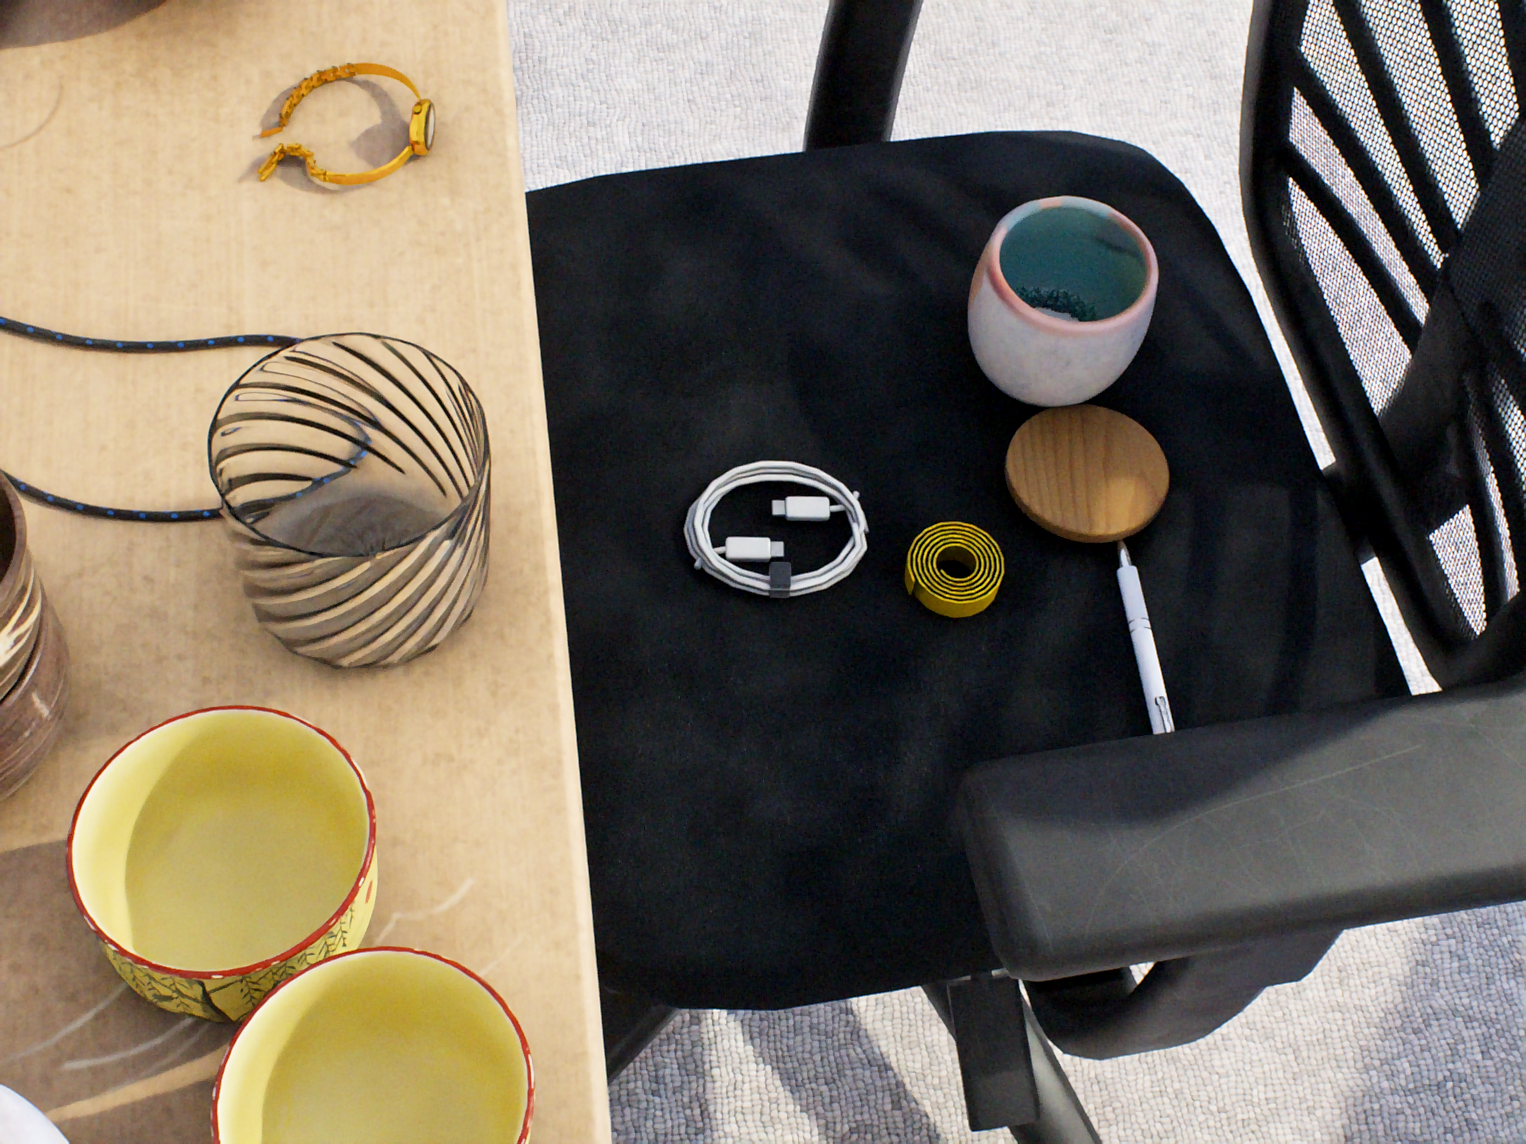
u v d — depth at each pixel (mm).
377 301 827
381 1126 661
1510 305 1066
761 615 1095
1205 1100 1467
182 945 684
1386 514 1162
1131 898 790
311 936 632
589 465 1131
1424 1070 1490
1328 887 800
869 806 1045
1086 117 1915
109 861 676
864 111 1316
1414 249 1084
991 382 1178
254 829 705
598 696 1068
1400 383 1153
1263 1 1168
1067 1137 1345
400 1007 662
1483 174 1063
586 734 1059
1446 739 834
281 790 703
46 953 688
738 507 1127
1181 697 1086
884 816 1044
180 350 808
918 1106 1449
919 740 1066
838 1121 1440
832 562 1103
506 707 743
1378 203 1110
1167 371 1193
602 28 1926
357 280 831
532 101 1876
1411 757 829
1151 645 1088
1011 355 1118
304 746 674
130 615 750
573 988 694
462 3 909
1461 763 829
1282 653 1104
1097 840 801
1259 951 898
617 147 1857
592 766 1051
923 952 1028
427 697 743
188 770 687
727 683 1074
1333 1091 1479
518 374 815
